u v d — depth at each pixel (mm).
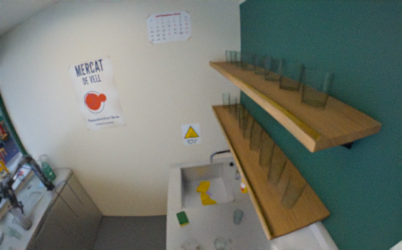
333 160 393
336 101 349
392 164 196
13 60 791
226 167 1397
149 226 1721
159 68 1083
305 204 441
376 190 232
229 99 1258
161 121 1274
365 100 268
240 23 985
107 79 1058
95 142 1284
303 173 549
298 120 248
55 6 717
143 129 1286
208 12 941
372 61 228
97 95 1099
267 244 752
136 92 1139
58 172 1312
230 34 1027
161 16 917
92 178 1478
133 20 901
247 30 901
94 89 1074
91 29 871
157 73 1097
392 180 192
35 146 1207
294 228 376
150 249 1447
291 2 452
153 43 995
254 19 776
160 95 1175
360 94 281
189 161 1497
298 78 531
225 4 923
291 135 625
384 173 216
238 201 1067
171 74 1114
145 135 1314
